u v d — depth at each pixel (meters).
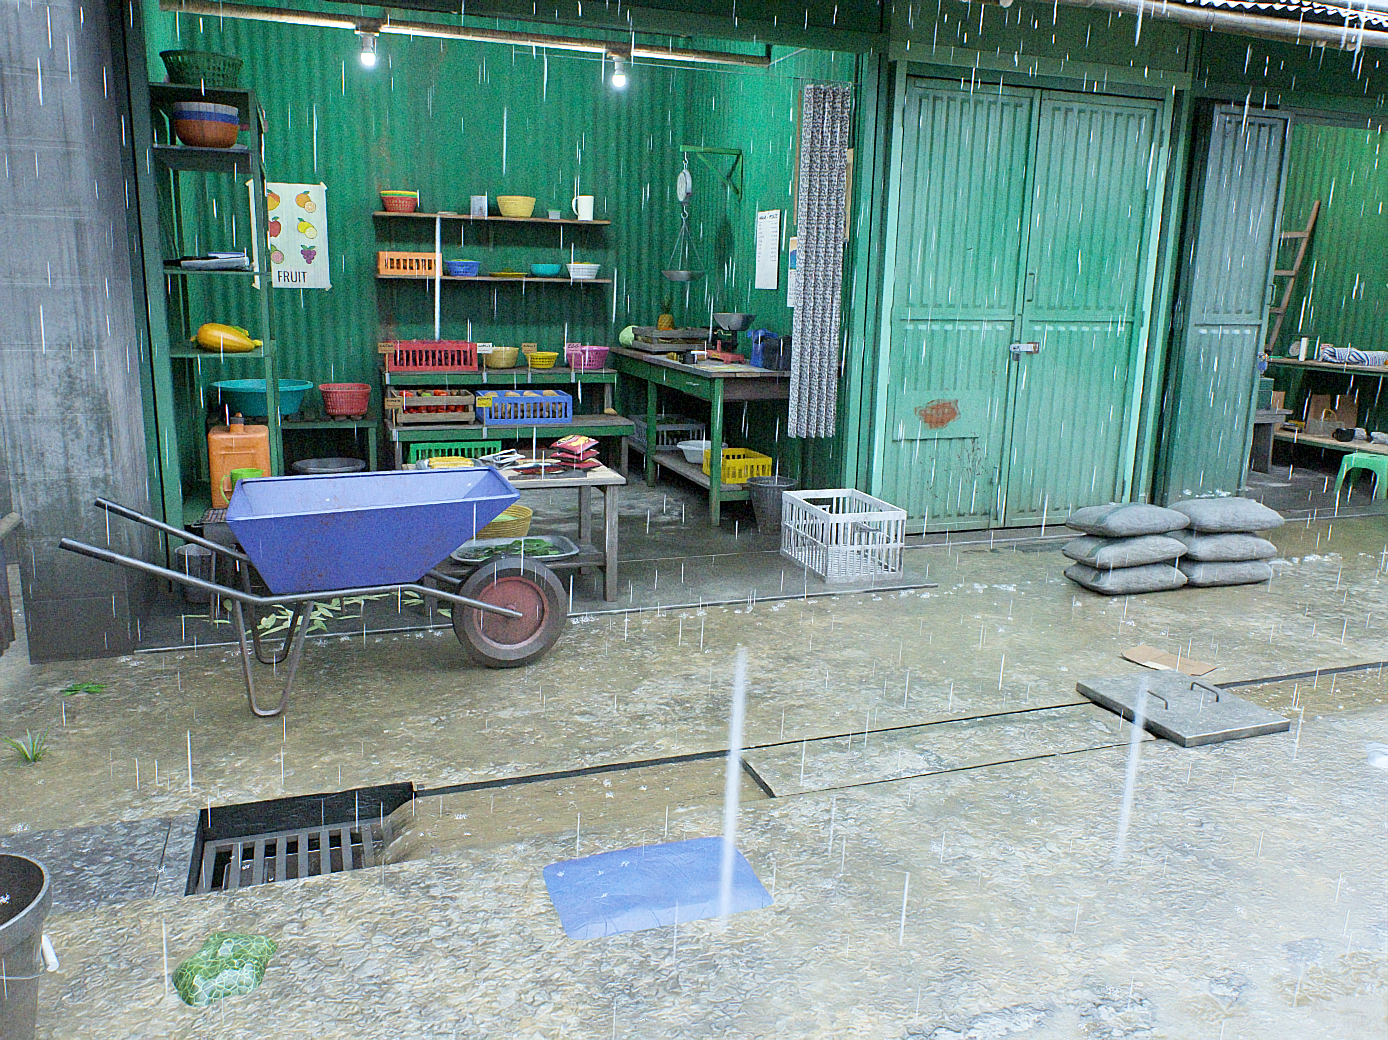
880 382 5.205
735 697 3.325
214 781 2.703
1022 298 5.379
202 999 1.880
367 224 6.518
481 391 6.531
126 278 3.849
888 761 2.900
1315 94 5.726
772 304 5.972
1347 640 4.009
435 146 6.548
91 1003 1.878
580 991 1.939
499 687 3.365
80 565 3.461
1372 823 2.624
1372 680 3.667
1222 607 4.403
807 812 2.613
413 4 4.088
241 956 1.962
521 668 3.534
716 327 6.141
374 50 6.332
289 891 2.231
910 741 3.038
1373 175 7.681
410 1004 1.893
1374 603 4.503
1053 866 2.398
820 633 3.947
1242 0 5.626
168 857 2.352
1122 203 5.473
